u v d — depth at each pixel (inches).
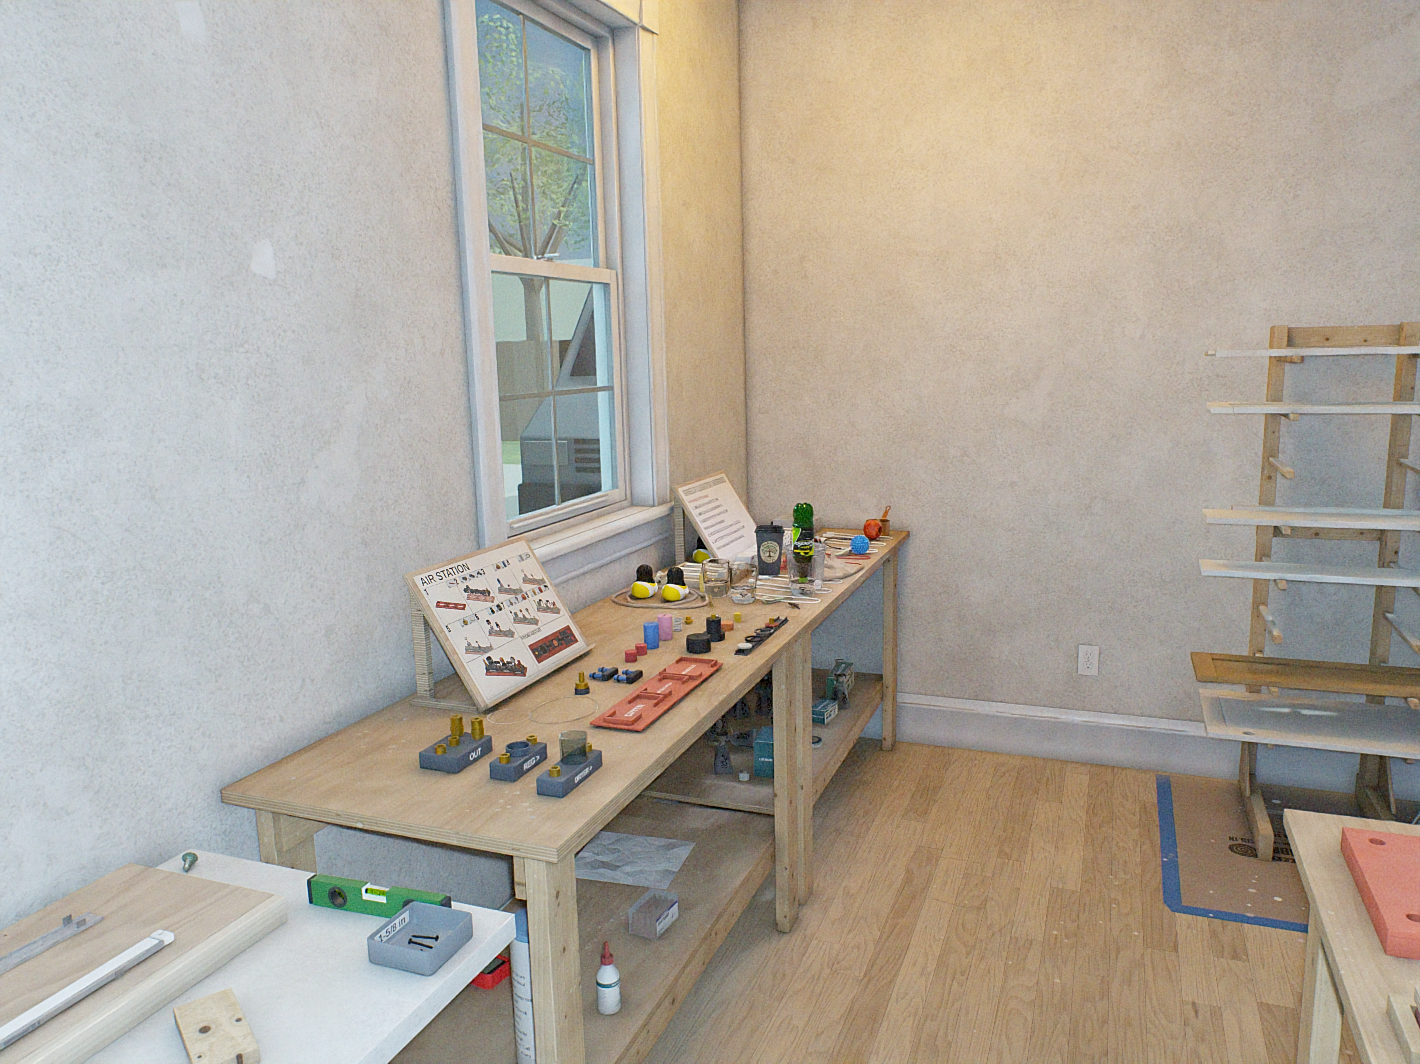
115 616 61.05
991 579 153.34
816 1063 89.85
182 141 63.98
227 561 68.60
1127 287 139.83
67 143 57.07
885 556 140.50
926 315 150.10
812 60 149.68
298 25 72.43
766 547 126.11
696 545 145.59
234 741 69.79
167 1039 46.98
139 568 62.42
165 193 63.01
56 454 57.23
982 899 115.70
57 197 56.67
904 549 157.34
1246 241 133.81
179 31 63.45
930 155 146.06
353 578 80.06
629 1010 80.15
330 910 57.63
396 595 84.96
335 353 77.20
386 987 50.47
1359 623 136.74
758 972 103.15
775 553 126.31
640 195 124.58
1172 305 138.23
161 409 63.38
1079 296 142.20
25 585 55.91
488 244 94.28
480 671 82.94
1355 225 129.20
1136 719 148.99
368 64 79.20
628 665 92.79
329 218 76.03
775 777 107.21
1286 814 60.94
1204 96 132.69
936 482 153.80
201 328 65.88
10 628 55.25
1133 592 146.38
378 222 81.01
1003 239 144.49
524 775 69.13
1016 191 142.79
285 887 60.25
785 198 154.60
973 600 154.86
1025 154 141.56
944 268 148.05
